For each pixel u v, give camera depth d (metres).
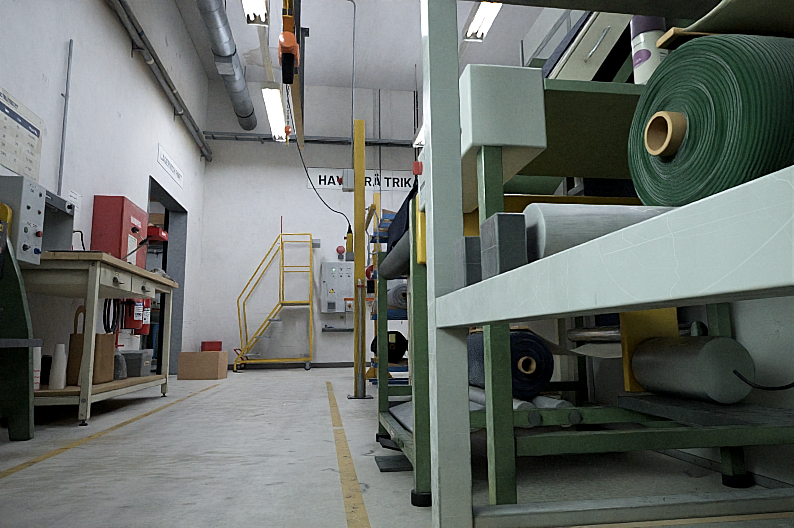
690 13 0.815
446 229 0.722
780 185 0.178
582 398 2.263
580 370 2.280
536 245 0.494
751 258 0.189
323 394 4.056
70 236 3.165
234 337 8.029
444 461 0.677
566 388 2.259
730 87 0.542
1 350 2.296
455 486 0.674
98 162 4.365
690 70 0.594
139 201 5.356
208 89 8.526
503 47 7.721
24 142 3.269
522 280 0.403
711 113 0.563
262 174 8.454
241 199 8.347
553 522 0.688
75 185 3.961
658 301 0.243
